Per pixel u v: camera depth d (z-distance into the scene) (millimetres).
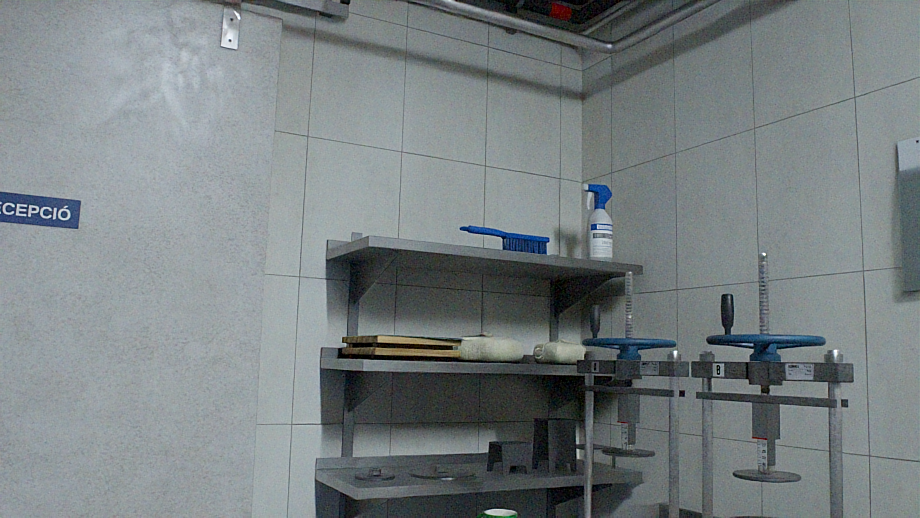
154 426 1825
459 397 2290
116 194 1839
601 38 2570
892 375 1566
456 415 2279
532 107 2534
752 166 1951
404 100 2307
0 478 1655
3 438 1667
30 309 1722
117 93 1863
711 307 2033
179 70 1942
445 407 2264
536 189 2506
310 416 2067
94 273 1796
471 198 2384
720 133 2058
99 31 1857
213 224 1944
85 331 1774
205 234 1932
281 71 2130
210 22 1993
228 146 1983
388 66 2293
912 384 1525
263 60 2053
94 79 1840
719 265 2021
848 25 1730
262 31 2060
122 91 1869
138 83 1890
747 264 1938
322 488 2061
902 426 1535
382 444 2157
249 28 2043
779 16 1910
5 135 1733
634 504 2223
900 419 1540
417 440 2210
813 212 1776
